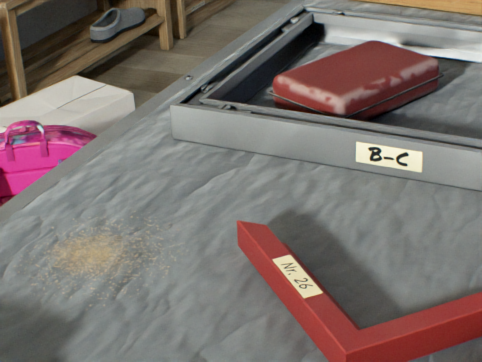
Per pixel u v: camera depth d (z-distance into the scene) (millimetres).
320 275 389
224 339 354
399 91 524
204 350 348
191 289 384
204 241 417
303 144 476
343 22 624
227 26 3494
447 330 334
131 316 370
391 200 441
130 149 505
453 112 527
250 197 451
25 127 1681
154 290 385
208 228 427
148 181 471
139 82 3036
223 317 366
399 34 624
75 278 395
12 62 2551
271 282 378
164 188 463
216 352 347
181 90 575
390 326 331
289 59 609
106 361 345
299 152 479
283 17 692
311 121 484
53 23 3195
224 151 497
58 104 2207
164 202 451
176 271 397
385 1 708
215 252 409
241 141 492
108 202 453
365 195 447
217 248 412
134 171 481
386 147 455
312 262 398
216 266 399
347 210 435
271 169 476
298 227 424
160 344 353
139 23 3145
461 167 442
